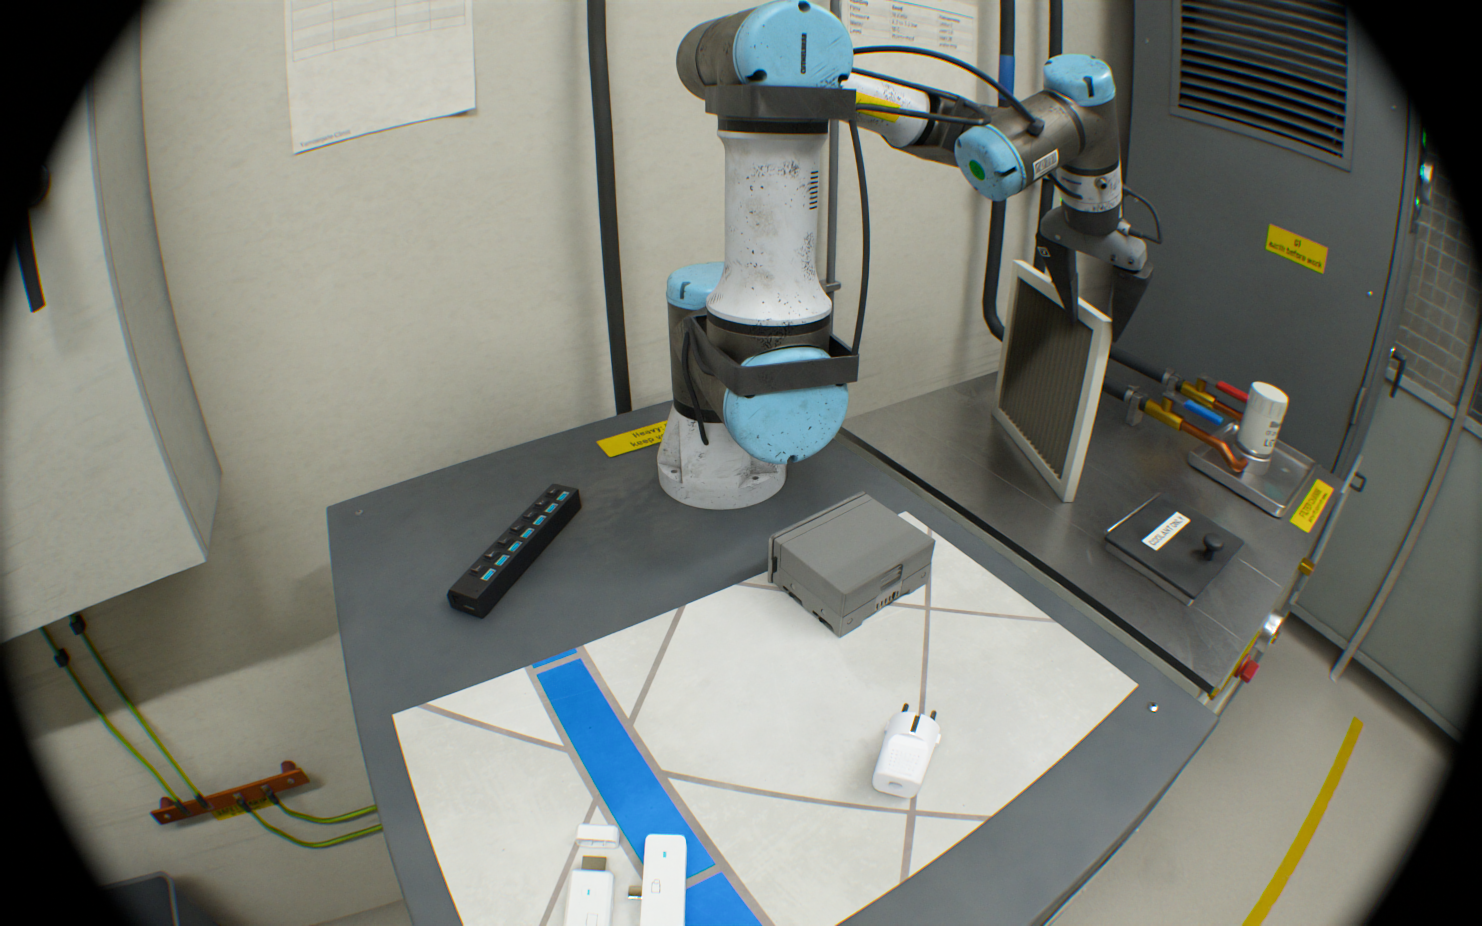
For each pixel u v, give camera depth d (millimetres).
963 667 476
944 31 890
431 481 696
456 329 746
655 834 357
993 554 588
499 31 600
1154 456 884
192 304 543
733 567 581
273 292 599
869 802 385
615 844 354
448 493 677
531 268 764
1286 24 690
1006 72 928
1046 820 362
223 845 822
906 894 330
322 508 740
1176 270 1131
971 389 1057
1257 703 1481
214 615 696
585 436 772
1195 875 1096
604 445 752
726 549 601
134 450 421
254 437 652
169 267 508
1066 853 339
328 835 951
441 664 479
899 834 364
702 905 328
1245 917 960
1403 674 1249
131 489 431
